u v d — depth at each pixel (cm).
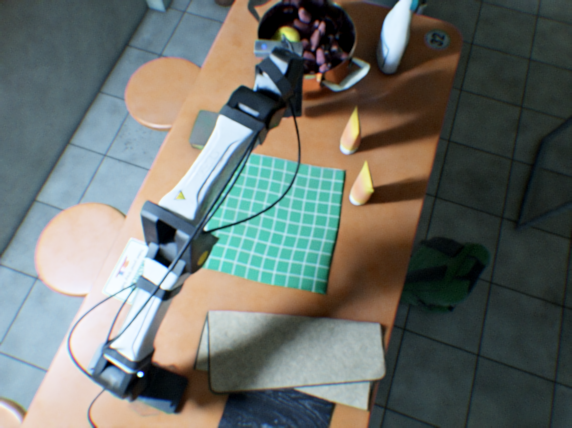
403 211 88.4
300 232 86.5
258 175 90.9
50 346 148.7
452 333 151.2
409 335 150.8
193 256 56.9
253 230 86.6
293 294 82.2
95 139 177.5
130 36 195.0
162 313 63.8
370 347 78.5
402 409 142.5
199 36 196.8
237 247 85.3
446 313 153.6
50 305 153.6
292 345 78.1
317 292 82.2
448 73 100.7
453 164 174.7
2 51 132.0
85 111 180.7
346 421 74.5
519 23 200.9
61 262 114.4
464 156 176.0
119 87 186.7
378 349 78.4
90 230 117.7
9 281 156.5
